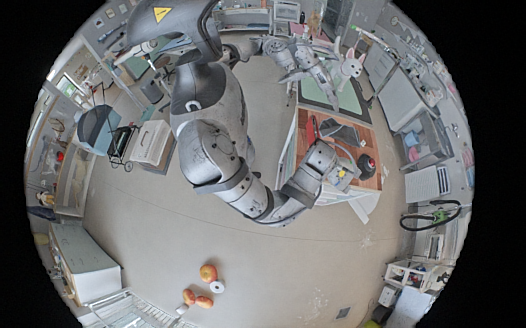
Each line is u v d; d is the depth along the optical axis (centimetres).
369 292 84.7
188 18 7.1
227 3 161.8
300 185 25.9
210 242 118.7
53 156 66.6
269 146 140.3
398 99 102.5
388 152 130.1
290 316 90.4
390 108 124.8
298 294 98.4
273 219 27.2
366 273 94.3
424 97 56.4
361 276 94.3
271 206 25.8
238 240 118.2
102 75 190.0
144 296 98.7
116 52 127.1
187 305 98.4
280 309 94.5
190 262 113.6
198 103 18.5
